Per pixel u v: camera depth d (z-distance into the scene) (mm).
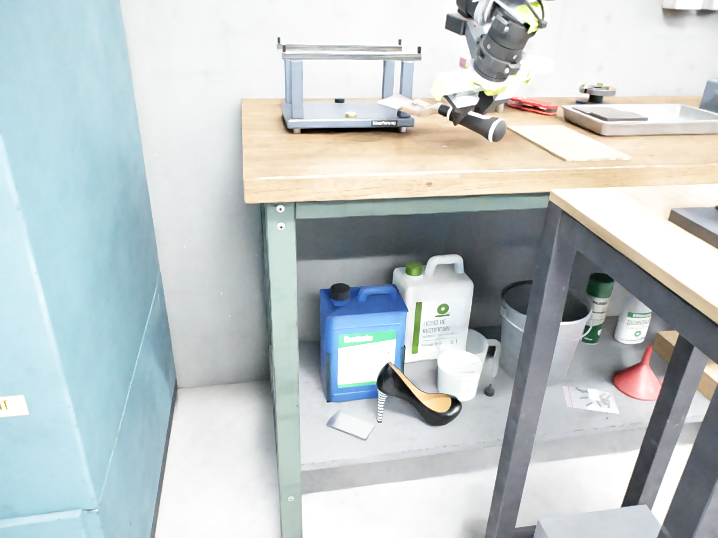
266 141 984
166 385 1431
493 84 824
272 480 1390
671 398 997
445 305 1436
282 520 1174
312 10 1289
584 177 909
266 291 1484
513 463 991
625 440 1552
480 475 1425
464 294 1439
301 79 983
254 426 1554
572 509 1342
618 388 1429
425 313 1431
